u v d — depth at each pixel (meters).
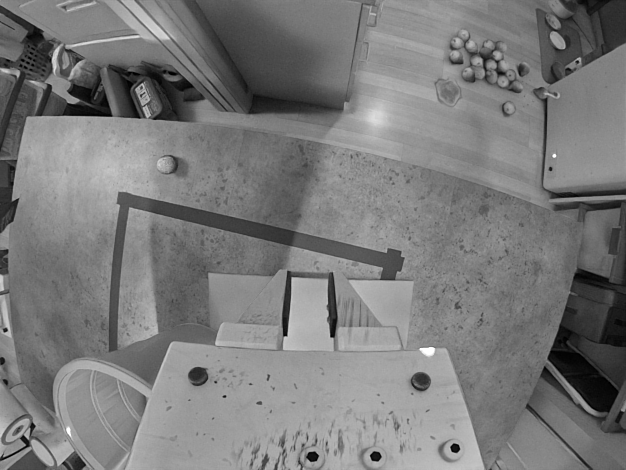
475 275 0.589
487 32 1.193
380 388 0.077
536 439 0.733
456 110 1.258
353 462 0.059
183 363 0.083
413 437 0.064
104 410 0.447
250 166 0.602
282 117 1.321
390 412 0.071
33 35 1.367
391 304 0.603
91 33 0.872
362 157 0.585
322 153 0.590
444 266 0.592
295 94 1.219
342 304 0.123
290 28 0.702
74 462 1.507
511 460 0.657
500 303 0.590
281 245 0.612
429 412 0.070
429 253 0.593
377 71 1.269
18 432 0.283
